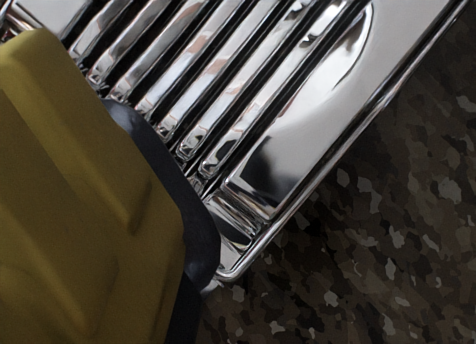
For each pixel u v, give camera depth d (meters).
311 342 0.219
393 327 0.218
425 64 0.213
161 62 0.204
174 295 0.056
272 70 0.205
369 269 0.217
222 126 0.216
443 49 0.213
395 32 0.196
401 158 0.215
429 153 0.215
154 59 0.202
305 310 0.218
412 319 0.218
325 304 0.218
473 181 0.215
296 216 0.217
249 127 0.200
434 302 0.217
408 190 0.216
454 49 0.213
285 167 0.199
